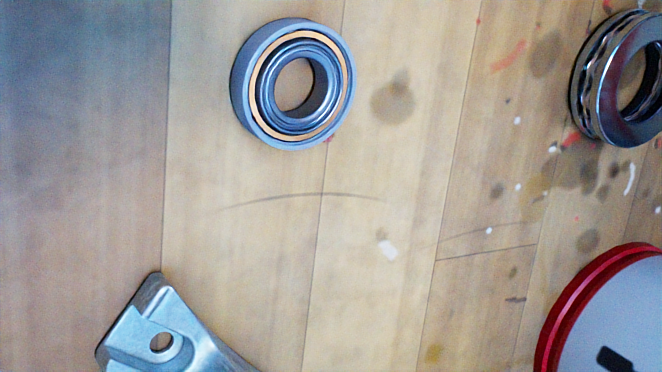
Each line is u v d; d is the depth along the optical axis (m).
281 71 0.182
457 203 0.229
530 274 0.258
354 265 0.216
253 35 0.174
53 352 0.178
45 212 0.165
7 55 0.150
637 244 0.280
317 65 0.181
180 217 0.182
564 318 0.267
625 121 0.236
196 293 0.192
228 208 0.188
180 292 0.189
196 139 0.177
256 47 0.169
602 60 0.225
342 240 0.211
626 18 0.232
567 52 0.230
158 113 0.170
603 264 0.270
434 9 0.199
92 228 0.172
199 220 0.185
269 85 0.173
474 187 0.230
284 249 0.201
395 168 0.211
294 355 0.216
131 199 0.174
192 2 0.165
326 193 0.202
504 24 0.213
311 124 0.183
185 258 0.187
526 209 0.246
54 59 0.155
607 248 0.275
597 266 0.270
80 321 0.178
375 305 0.226
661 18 0.228
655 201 0.280
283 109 0.186
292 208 0.198
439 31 0.203
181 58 0.169
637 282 0.260
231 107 0.179
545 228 0.254
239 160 0.185
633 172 0.267
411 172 0.215
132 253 0.179
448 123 0.216
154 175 0.175
